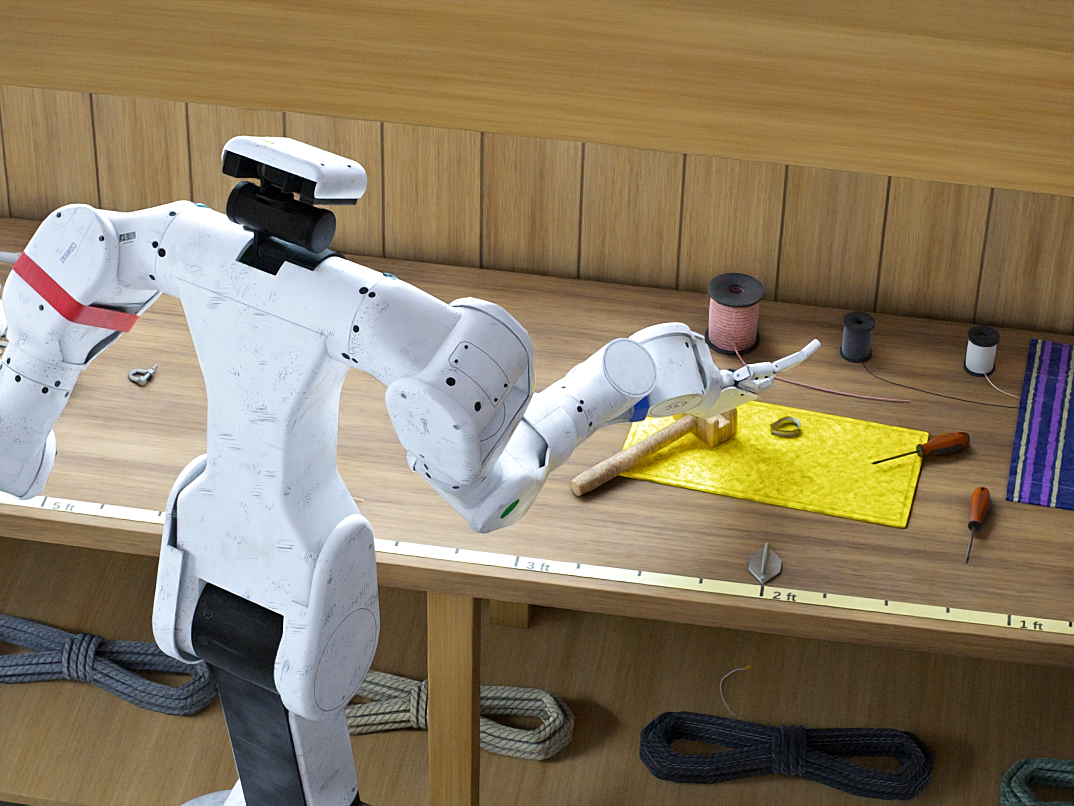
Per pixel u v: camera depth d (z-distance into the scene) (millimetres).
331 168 2844
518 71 1229
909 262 3839
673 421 3667
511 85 1234
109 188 3980
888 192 3775
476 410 2836
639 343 3328
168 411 3667
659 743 3953
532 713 4036
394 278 2884
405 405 2842
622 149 3802
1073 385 3750
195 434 3630
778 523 3515
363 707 3994
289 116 3855
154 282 2968
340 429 3645
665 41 1207
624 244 3898
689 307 3875
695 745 4012
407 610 4227
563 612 4231
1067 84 1187
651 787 3944
